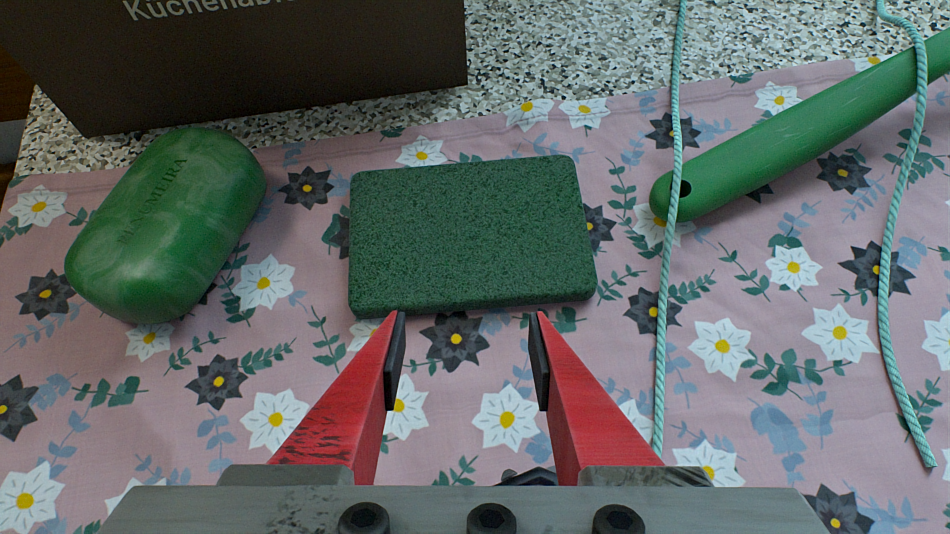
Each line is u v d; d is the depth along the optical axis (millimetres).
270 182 279
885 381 227
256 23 255
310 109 300
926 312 240
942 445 216
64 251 265
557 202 257
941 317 238
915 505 207
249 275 257
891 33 311
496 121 292
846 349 234
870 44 308
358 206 259
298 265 258
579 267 242
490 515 71
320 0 250
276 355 240
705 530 73
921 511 206
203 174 241
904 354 232
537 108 287
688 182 253
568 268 242
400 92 300
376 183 264
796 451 217
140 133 296
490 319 243
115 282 221
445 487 80
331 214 270
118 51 256
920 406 223
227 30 255
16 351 242
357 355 144
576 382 133
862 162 274
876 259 251
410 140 288
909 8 319
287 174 281
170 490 79
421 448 221
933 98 290
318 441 111
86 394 235
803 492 210
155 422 229
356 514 71
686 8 325
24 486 219
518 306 245
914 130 251
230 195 241
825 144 256
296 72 280
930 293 243
